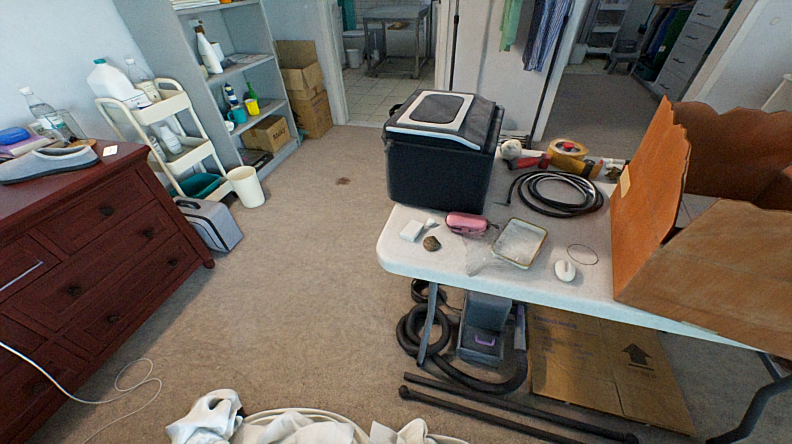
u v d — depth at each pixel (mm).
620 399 1028
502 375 1141
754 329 452
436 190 720
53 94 1316
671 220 428
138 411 1076
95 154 1034
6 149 1028
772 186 603
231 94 2109
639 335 1202
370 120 3064
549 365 1121
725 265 419
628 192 636
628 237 552
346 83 4062
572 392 1049
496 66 2315
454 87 2496
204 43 1678
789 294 402
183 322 1346
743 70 1971
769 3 1746
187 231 1396
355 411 1060
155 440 1008
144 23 1491
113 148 1119
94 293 1073
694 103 579
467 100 766
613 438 963
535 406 1059
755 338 462
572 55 4464
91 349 1089
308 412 1030
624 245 563
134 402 1099
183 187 1861
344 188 2132
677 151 469
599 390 1052
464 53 2310
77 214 993
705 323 486
